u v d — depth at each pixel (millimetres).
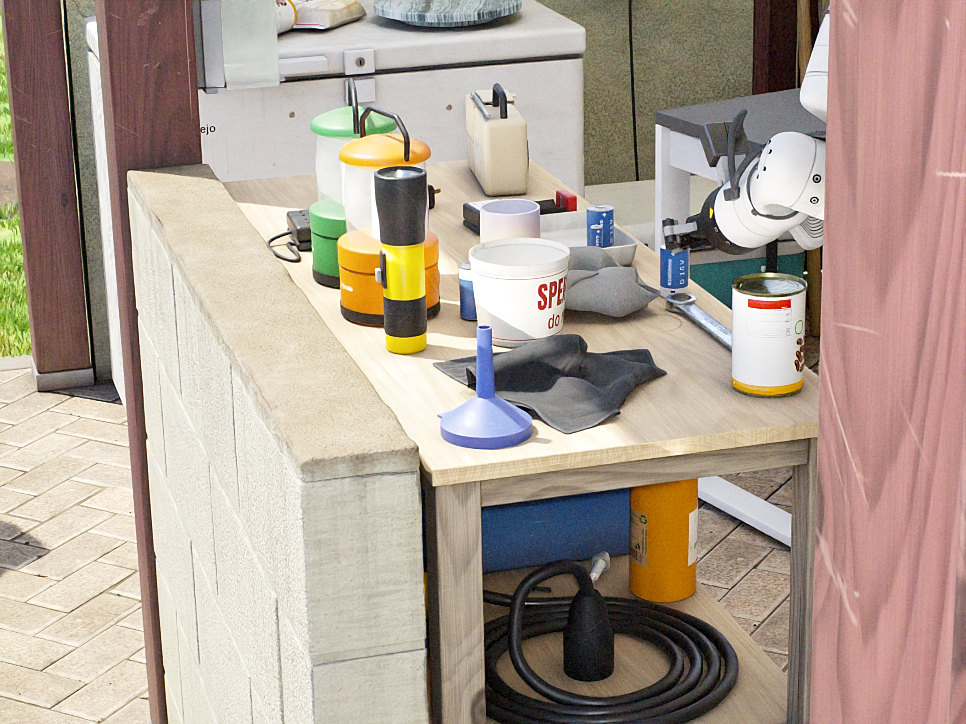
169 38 3100
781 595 4014
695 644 2549
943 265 774
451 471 2137
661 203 4327
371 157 2485
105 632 3935
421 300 2436
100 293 5113
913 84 780
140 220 3037
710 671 2483
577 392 2286
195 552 2876
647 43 5291
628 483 2212
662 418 2246
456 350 2459
